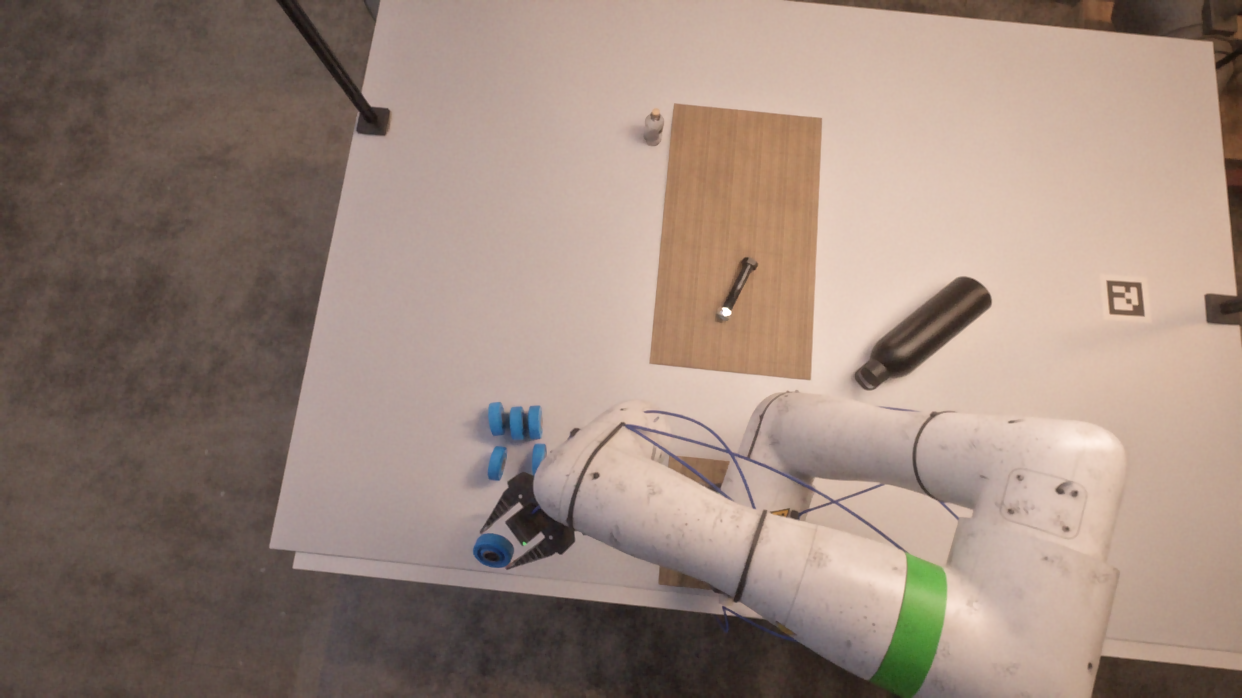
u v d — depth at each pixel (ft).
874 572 1.718
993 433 1.874
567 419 3.718
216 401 6.648
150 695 6.085
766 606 1.810
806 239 3.942
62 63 7.410
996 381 3.787
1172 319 3.874
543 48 4.201
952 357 3.814
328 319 3.823
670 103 4.130
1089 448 1.669
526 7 4.261
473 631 6.227
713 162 4.038
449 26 4.227
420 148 4.050
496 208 3.974
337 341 3.796
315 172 7.170
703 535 1.889
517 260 3.908
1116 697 6.166
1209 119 4.146
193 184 7.127
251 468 6.516
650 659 6.193
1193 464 3.702
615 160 4.047
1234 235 7.128
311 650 6.179
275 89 7.371
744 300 3.860
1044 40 4.250
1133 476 3.684
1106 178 4.055
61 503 6.429
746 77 4.173
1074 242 3.967
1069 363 3.814
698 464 3.641
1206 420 3.753
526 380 3.761
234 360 6.736
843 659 1.719
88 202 7.072
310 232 7.028
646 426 2.392
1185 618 3.533
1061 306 3.884
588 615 6.267
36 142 7.209
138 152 7.197
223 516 6.419
